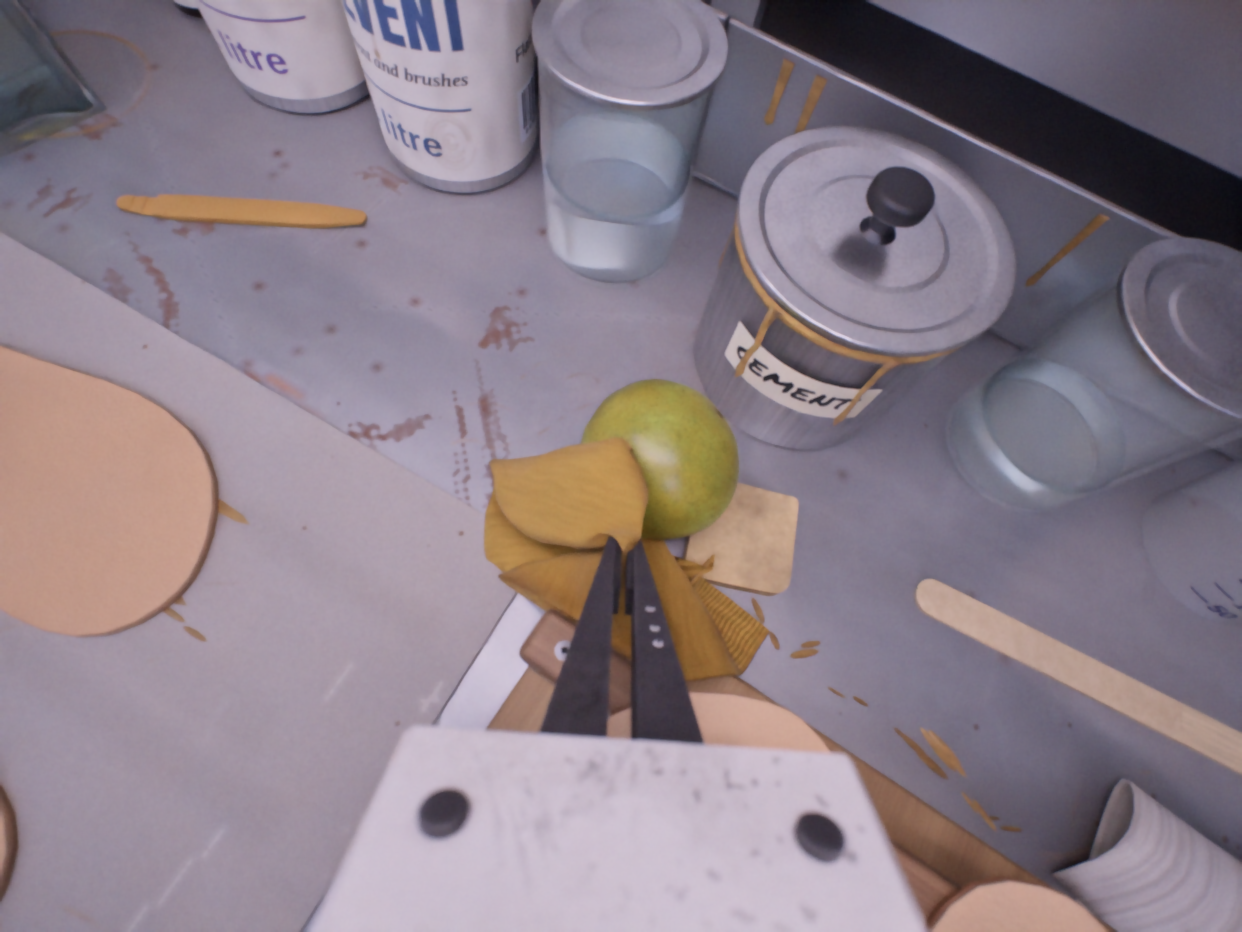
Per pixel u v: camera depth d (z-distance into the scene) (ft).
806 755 0.284
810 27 1.186
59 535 0.810
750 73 0.981
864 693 0.868
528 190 1.153
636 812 0.247
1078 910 0.545
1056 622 0.940
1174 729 0.888
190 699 0.768
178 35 1.207
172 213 1.034
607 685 0.427
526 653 0.592
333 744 0.766
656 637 0.488
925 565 0.952
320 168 1.120
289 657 0.798
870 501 0.984
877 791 0.783
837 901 0.219
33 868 0.688
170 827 0.716
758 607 0.895
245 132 1.133
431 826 0.228
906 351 0.704
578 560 0.749
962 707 0.876
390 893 0.209
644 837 0.237
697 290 1.107
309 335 0.988
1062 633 0.934
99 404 0.884
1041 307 1.043
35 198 1.030
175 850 0.708
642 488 0.693
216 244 1.034
